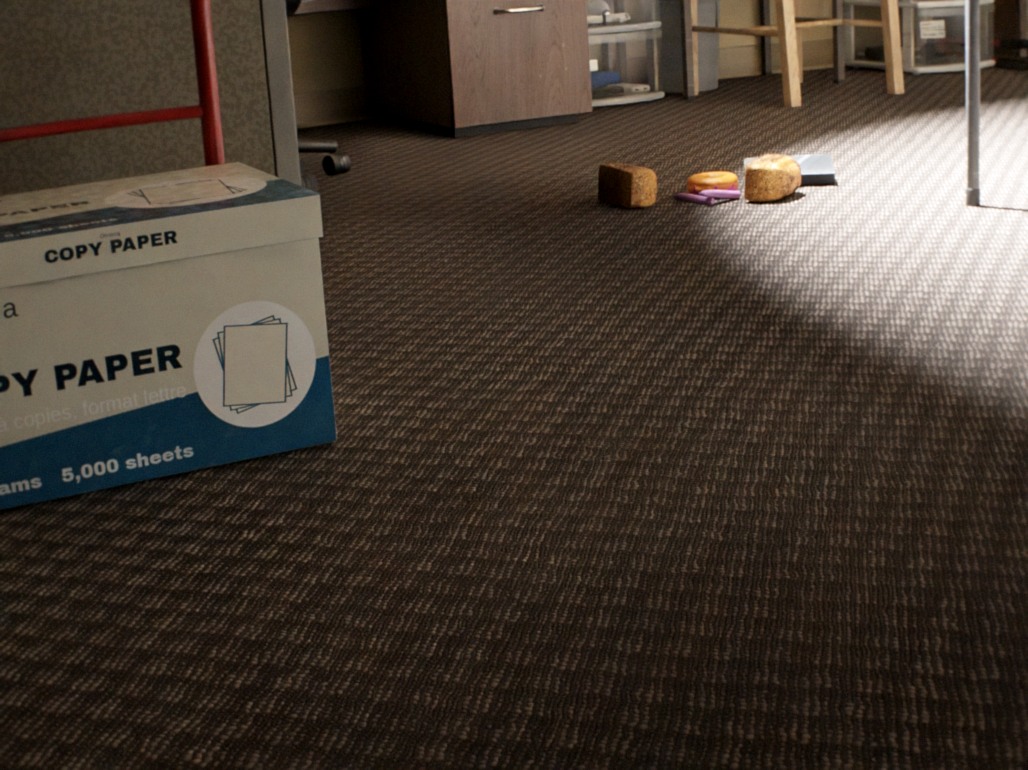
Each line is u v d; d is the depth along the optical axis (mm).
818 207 2896
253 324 1656
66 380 1580
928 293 2223
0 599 1371
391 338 2165
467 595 1326
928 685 1116
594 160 3604
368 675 1193
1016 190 2960
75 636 1288
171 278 1605
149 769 1071
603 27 4482
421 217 3041
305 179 3334
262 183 1738
